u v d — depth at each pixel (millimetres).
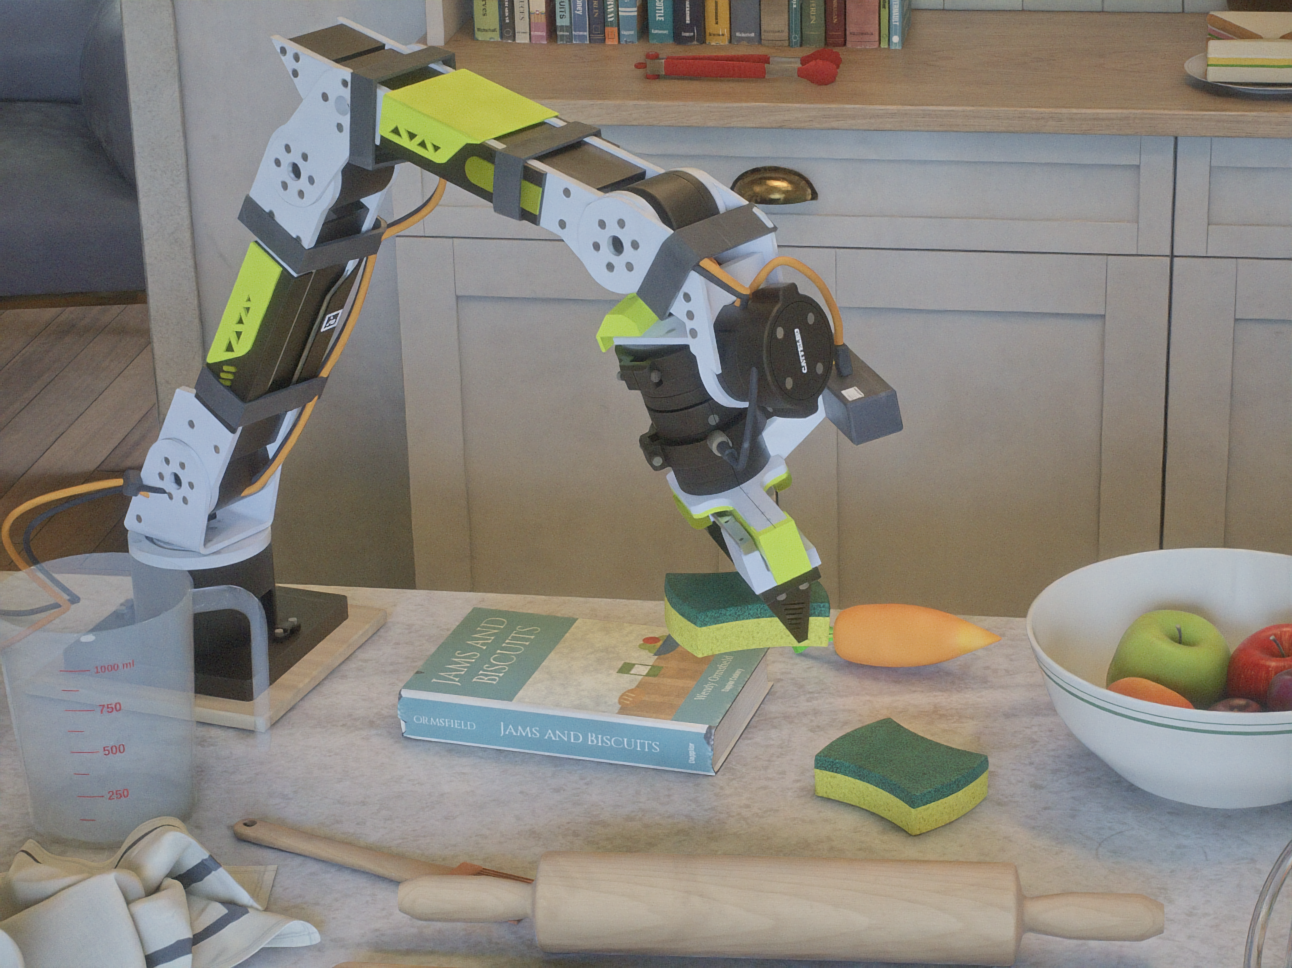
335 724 1985
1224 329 3480
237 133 4076
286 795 1896
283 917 1722
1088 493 3591
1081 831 1824
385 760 1936
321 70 1795
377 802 1884
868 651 2020
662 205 1681
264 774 1923
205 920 1739
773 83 3525
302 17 4000
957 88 3481
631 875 1684
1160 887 1760
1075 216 3470
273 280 1872
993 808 1854
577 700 1931
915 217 3497
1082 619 1940
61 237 4741
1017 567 3641
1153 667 1870
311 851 1816
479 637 2022
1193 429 3531
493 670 1975
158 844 1745
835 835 1828
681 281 1652
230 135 4079
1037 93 3451
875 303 3541
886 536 3655
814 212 3522
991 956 1665
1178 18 3756
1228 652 1890
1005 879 1665
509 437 3693
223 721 1982
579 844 1827
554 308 3621
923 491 3626
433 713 1945
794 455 3629
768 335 1650
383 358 4160
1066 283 3493
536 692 1943
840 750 1869
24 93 5167
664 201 1683
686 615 1764
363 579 4291
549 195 1711
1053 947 1702
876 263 3523
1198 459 3543
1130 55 3596
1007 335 3536
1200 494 3559
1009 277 3502
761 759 1922
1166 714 1762
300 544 4287
